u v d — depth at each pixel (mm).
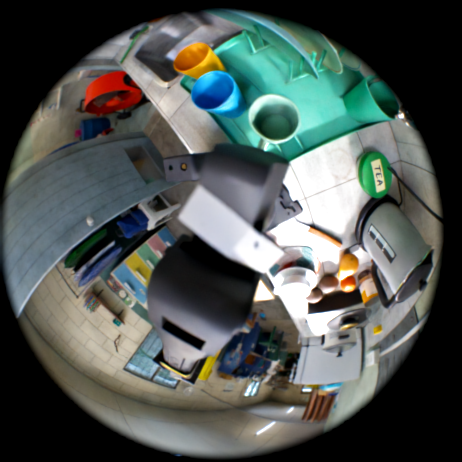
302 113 160
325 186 231
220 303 70
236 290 77
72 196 475
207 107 170
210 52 72
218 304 70
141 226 1183
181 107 243
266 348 2579
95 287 1105
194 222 77
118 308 1253
